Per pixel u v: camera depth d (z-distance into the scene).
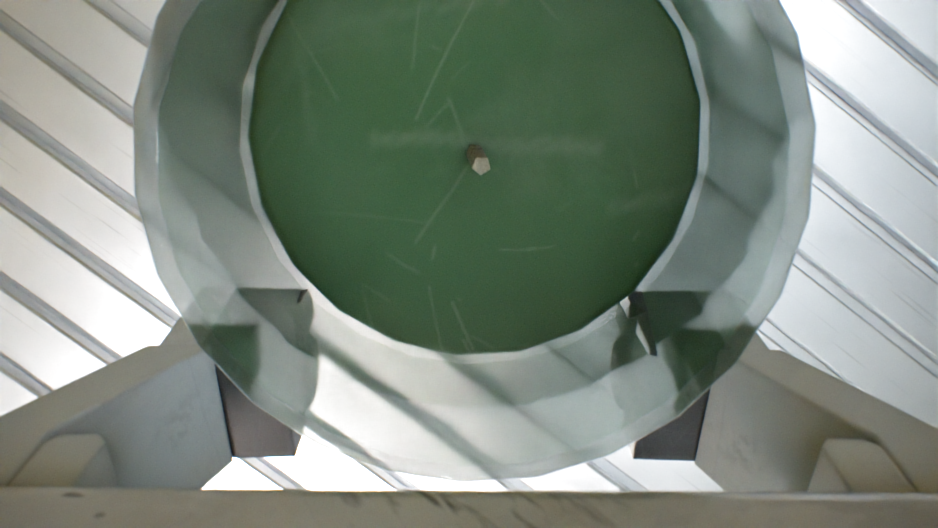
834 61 0.408
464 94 0.082
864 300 0.427
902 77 0.409
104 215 0.425
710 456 0.086
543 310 0.088
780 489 0.077
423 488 0.446
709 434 0.085
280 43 0.077
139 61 0.413
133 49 0.412
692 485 0.444
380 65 0.078
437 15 0.076
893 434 0.065
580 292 0.087
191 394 0.079
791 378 0.074
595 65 0.078
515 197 0.086
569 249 0.085
